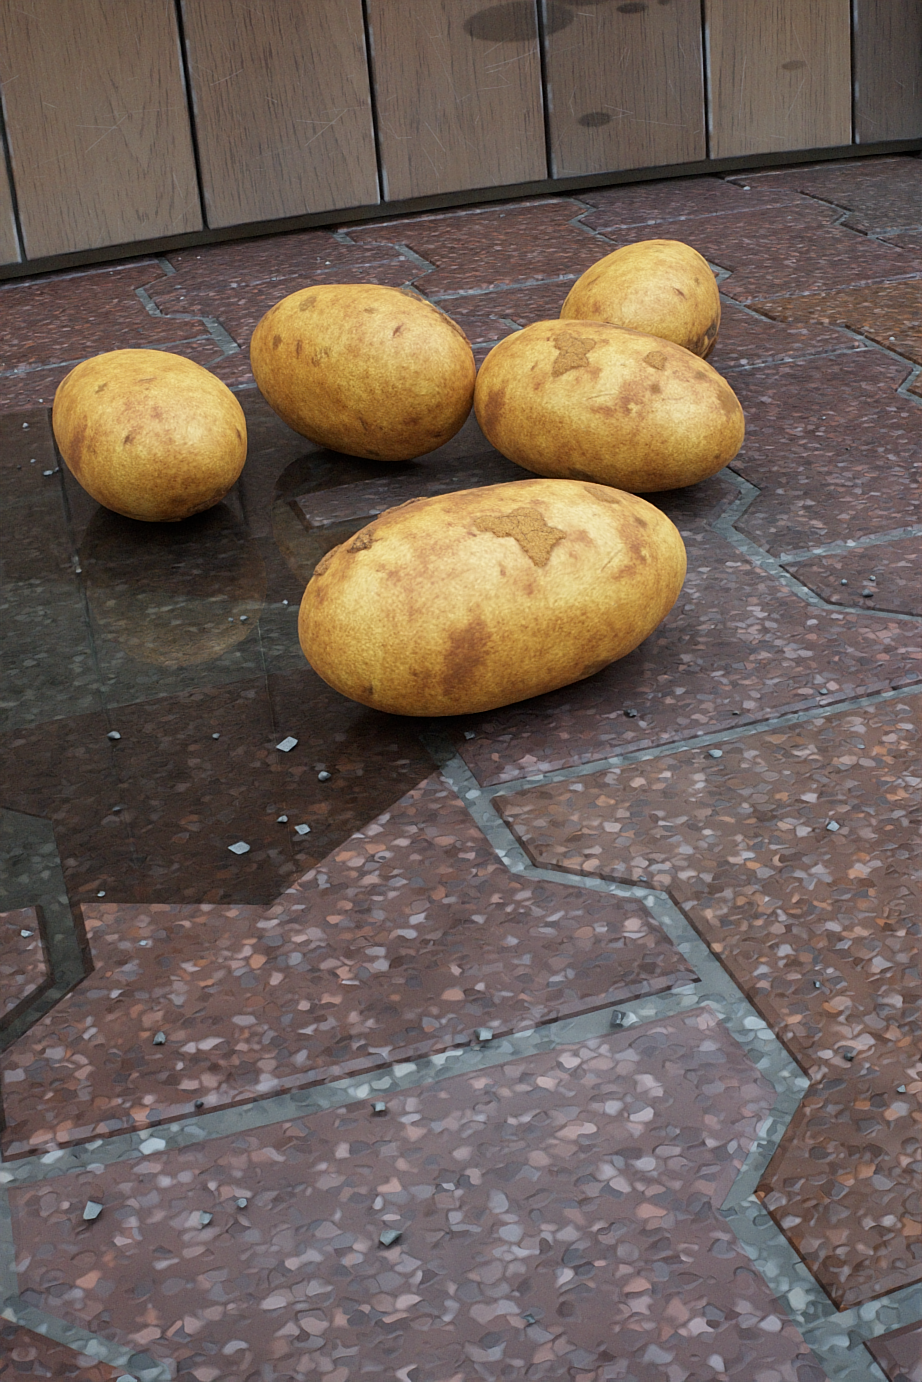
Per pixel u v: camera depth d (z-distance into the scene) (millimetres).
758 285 883
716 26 1096
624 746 465
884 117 1162
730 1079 341
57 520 659
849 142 1163
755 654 506
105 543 633
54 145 1002
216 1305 297
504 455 640
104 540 636
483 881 412
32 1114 346
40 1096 351
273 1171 328
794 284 880
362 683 462
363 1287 299
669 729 471
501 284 924
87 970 393
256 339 681
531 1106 340
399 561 457
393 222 1093
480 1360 281
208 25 997
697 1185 315
